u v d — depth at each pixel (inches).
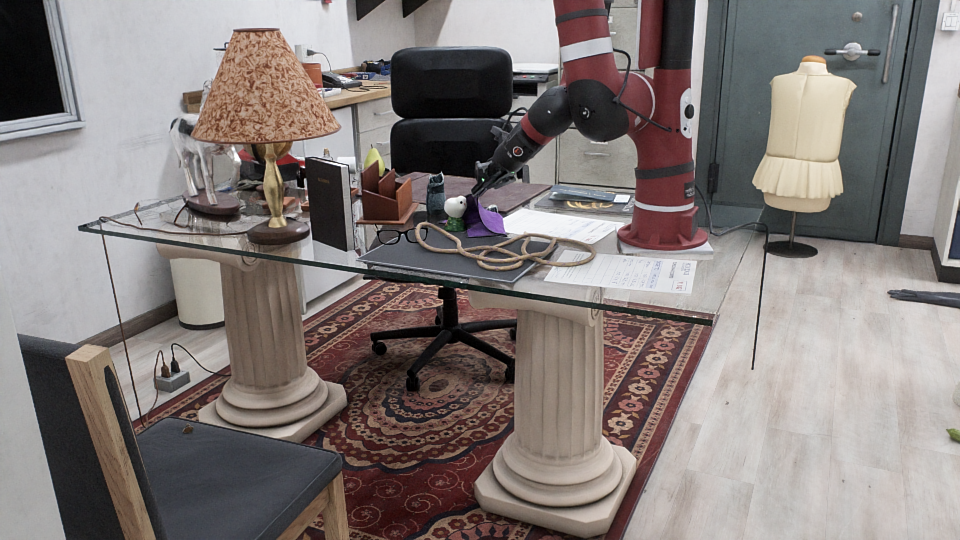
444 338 112.72
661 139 68.13
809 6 158.33
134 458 39.71
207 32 134.16
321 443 95.35
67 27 108.40
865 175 163.78
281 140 66.87
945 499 83.36
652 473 88.72
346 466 90.58
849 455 91.53
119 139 120.56
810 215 170.90
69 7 110.12
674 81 66.26
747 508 82.43
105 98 117.35
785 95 152.80
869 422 98.45
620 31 151.32
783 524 79.87
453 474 88.73
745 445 93.90
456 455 92.40
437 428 98.25
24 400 26.98
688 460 91.07
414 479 87.93
